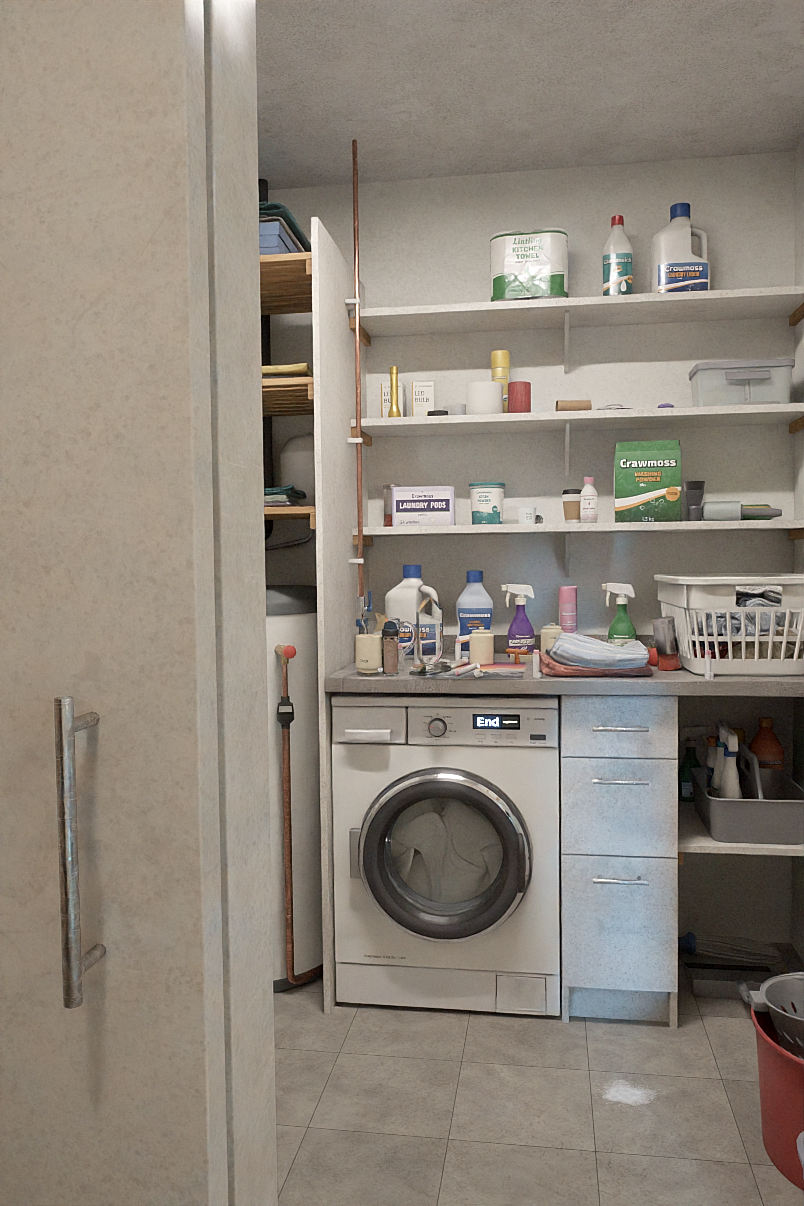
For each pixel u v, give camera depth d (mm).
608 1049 2248
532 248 2690
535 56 2212
